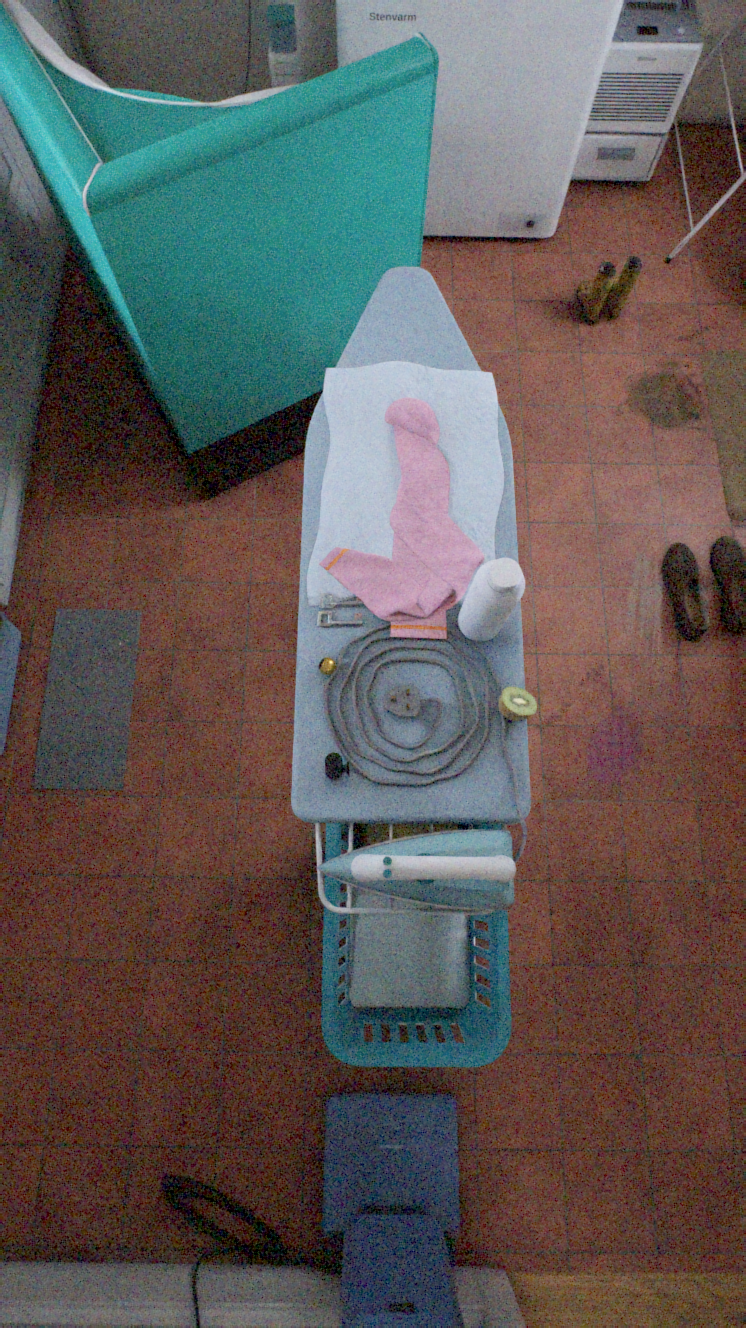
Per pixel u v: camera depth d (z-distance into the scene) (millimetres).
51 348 2385
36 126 1276
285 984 1837
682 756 2006
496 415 1324
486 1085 1773
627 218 2551
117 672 2067
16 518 2039
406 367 1352
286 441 2165
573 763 2000
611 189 2589
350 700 1173
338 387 1339
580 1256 1671
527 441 2289
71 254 2496
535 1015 1818
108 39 2435
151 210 1298
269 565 2165
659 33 2137
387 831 1923
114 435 2291
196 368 1704
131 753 2004
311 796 1129
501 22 1837
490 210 2370
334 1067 1783
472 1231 1685
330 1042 1567
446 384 1342
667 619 2121
